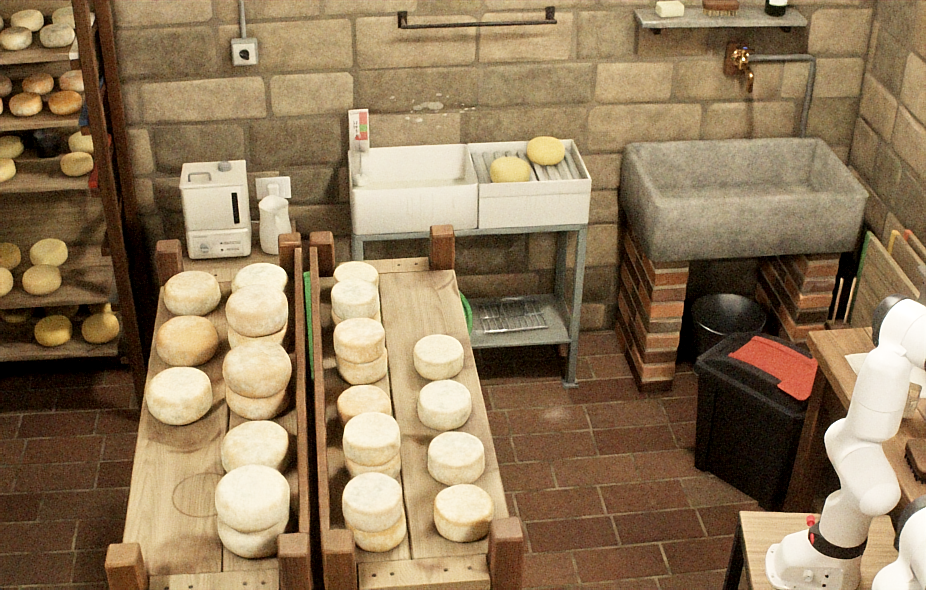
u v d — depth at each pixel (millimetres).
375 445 2054
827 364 3083
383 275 2699
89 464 4023
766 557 2679
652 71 4085
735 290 4653
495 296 4545
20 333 4122
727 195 4279
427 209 3916
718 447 3905
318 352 2315
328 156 4141
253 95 3981
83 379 4428
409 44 3937
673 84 4125
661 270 4061
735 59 4044
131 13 3770
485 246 4415
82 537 3726
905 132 3887
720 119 4217
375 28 3893
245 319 2358
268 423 2163
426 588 1922
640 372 4322
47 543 3700
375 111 4063
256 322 2357
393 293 2637
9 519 3787
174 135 4030
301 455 2060
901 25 3850
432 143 4153
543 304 4469
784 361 3686
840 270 4505
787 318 4327
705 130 4240
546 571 3619
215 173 3917
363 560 1959
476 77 4032
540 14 3926
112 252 3810
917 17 3734
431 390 2264
